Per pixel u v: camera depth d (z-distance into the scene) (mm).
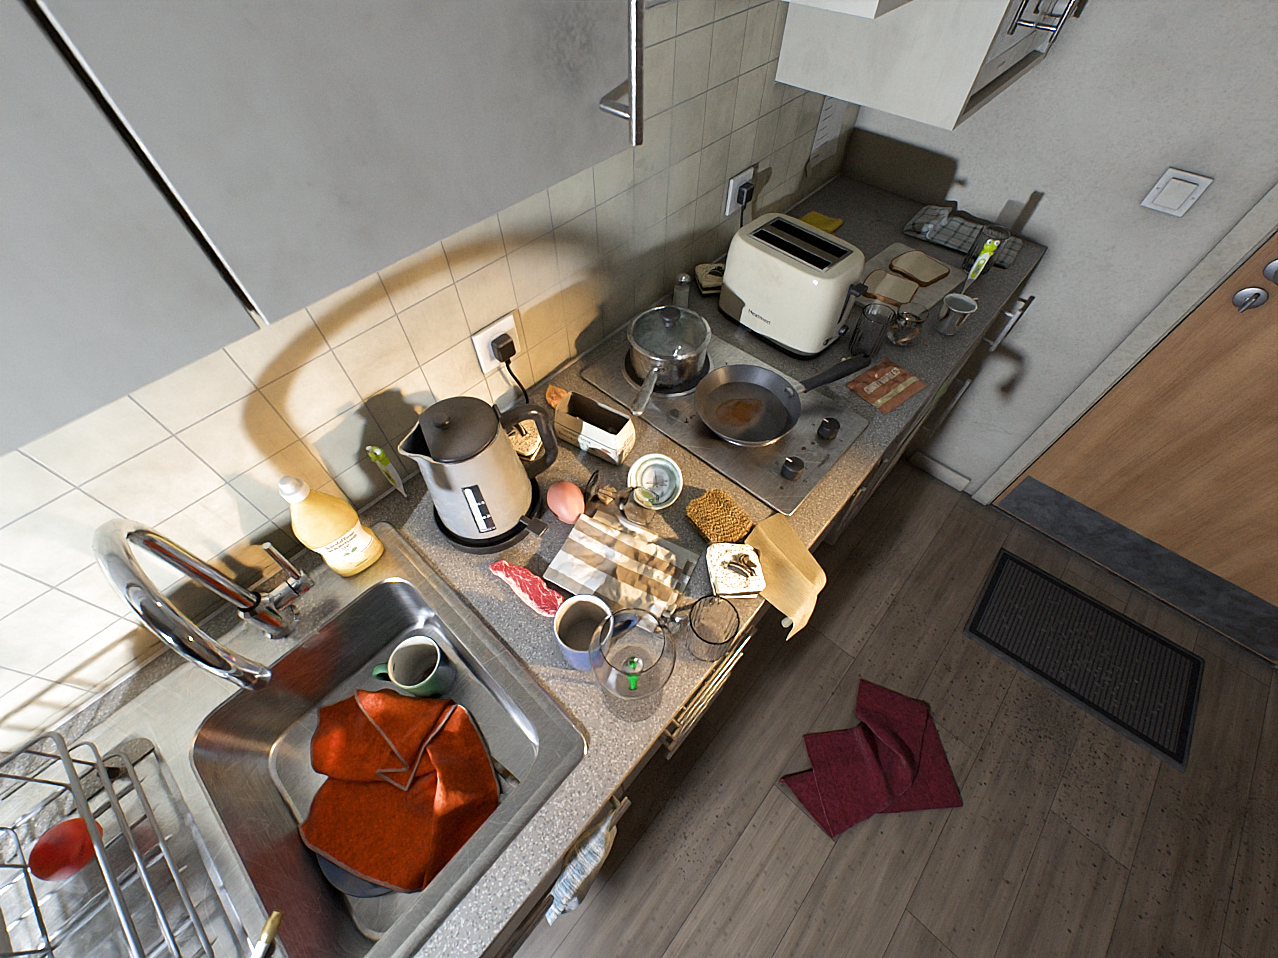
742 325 1156
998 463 1813
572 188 848
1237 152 1045
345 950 634
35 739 577
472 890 592
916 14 875
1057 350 1478
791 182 1393
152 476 616
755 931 1244
